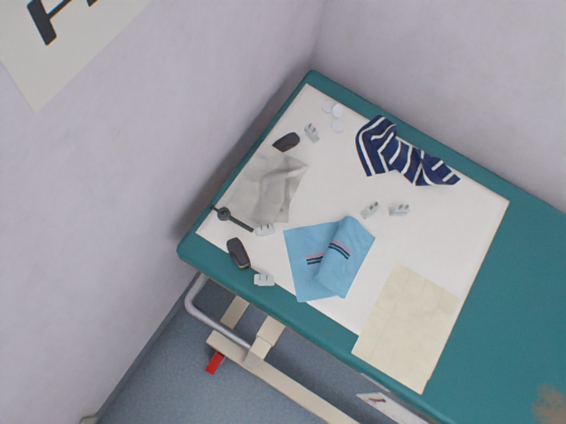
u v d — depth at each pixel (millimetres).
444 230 1151
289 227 1104
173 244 1231
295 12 1084
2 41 411
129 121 681
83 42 502
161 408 1627
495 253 1146
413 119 1447
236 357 1550
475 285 1110
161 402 1634
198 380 1673
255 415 1655
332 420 1518
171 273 1380
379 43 1281
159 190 933
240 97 1063
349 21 1276
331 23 1315
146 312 1371
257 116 1278
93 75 550
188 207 1170
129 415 1608
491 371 1043
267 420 1655
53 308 799
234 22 816
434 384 1018
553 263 1156
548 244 1173
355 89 1478
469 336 1065
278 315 1035
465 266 1124
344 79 1468
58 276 750
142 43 603
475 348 1057
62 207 647
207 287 1793
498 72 1159
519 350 1068
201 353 1706
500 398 1025
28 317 737
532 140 1272
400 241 1126
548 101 1151
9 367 775
